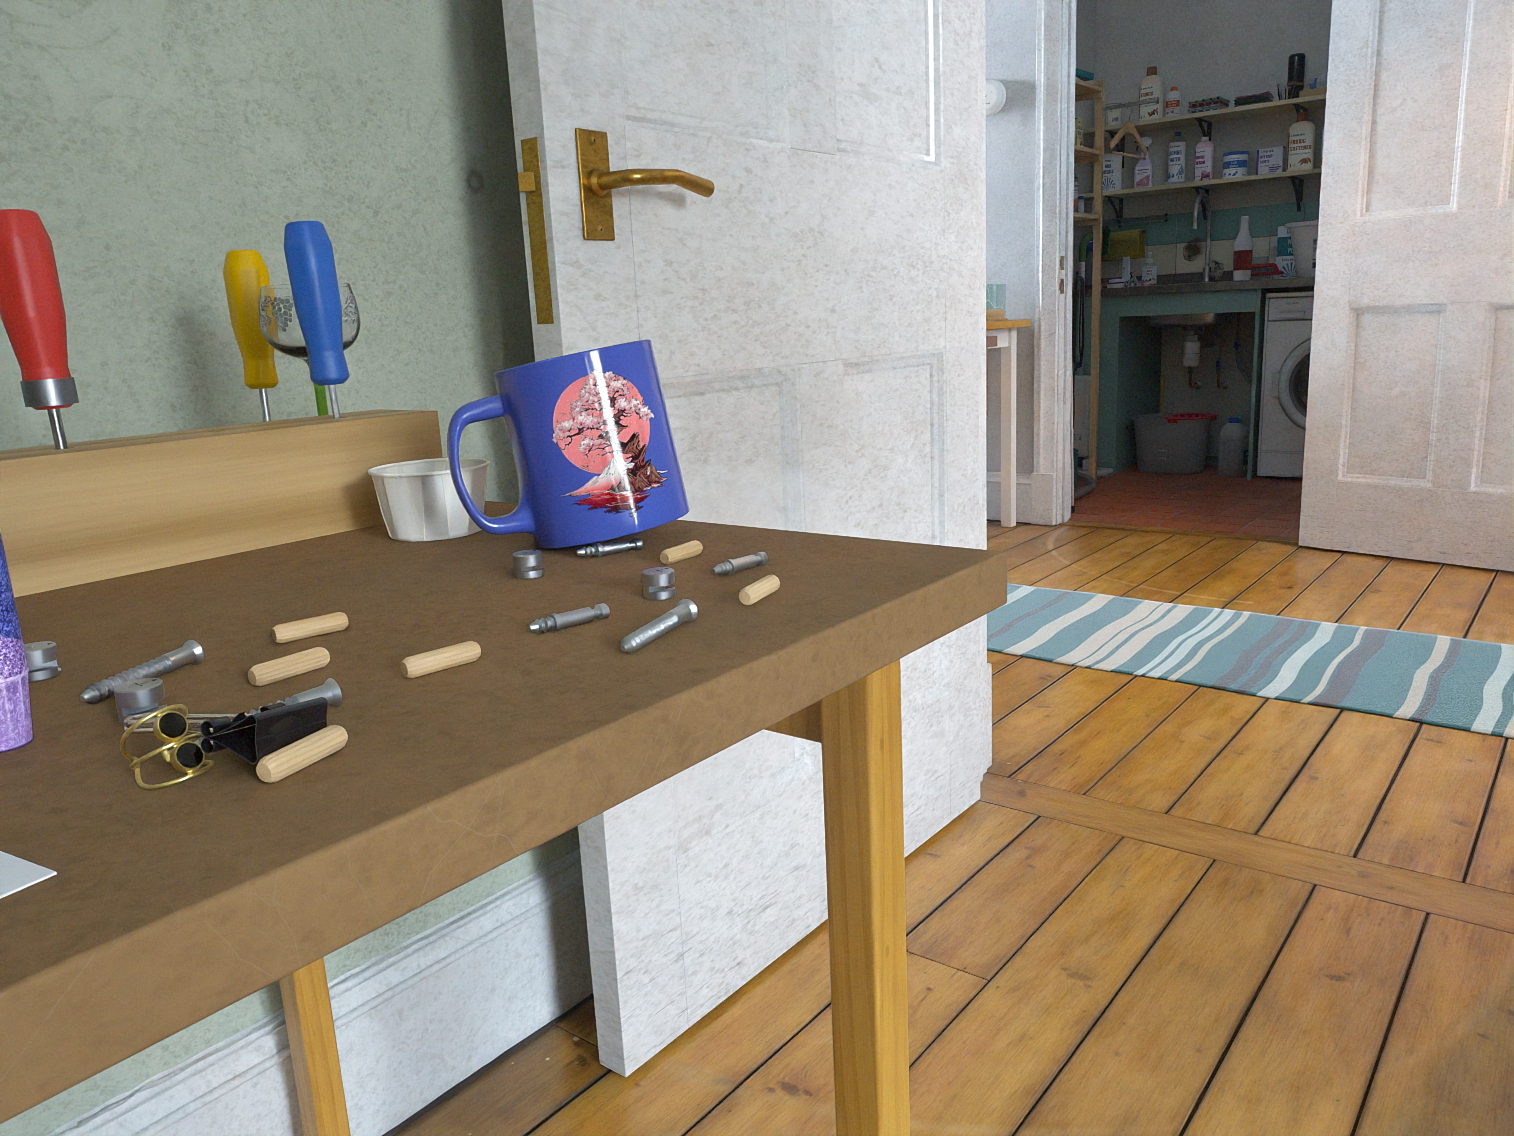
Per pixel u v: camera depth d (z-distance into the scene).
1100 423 5.589
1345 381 3.577
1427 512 3.459
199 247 0.989
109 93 0.919
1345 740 2.162
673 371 1.228
